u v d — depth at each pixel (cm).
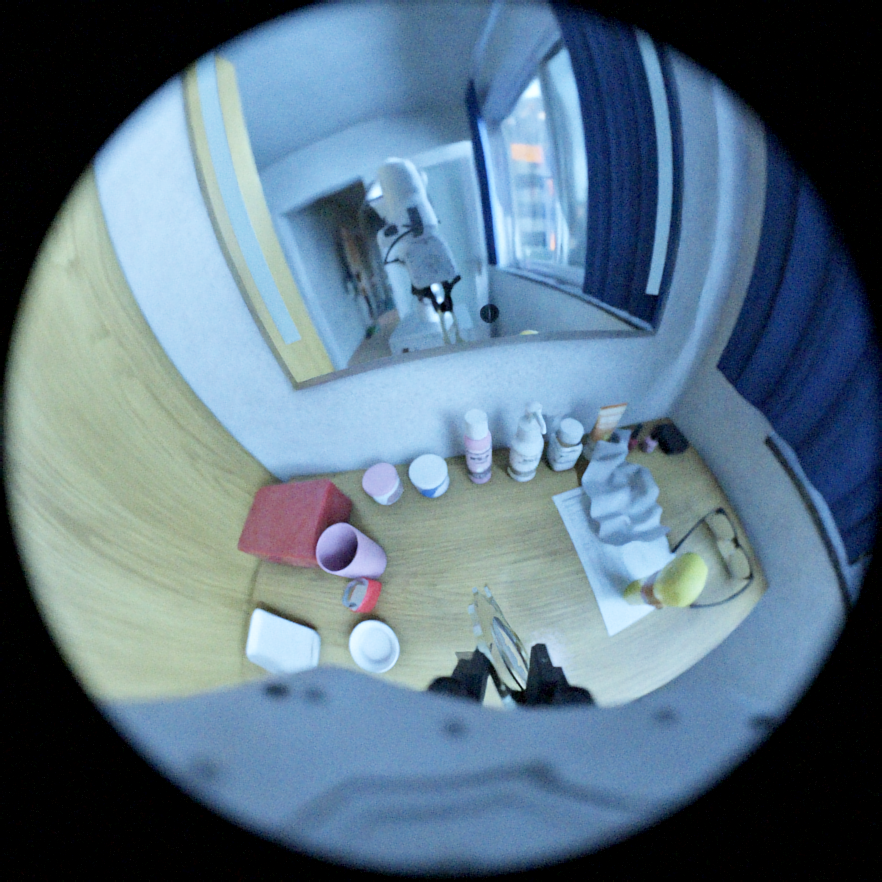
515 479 36.8
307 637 21.0
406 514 35.6
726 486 22.7
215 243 11.7
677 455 31.1
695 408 31.3
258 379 26.9
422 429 37.7
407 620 23.4
